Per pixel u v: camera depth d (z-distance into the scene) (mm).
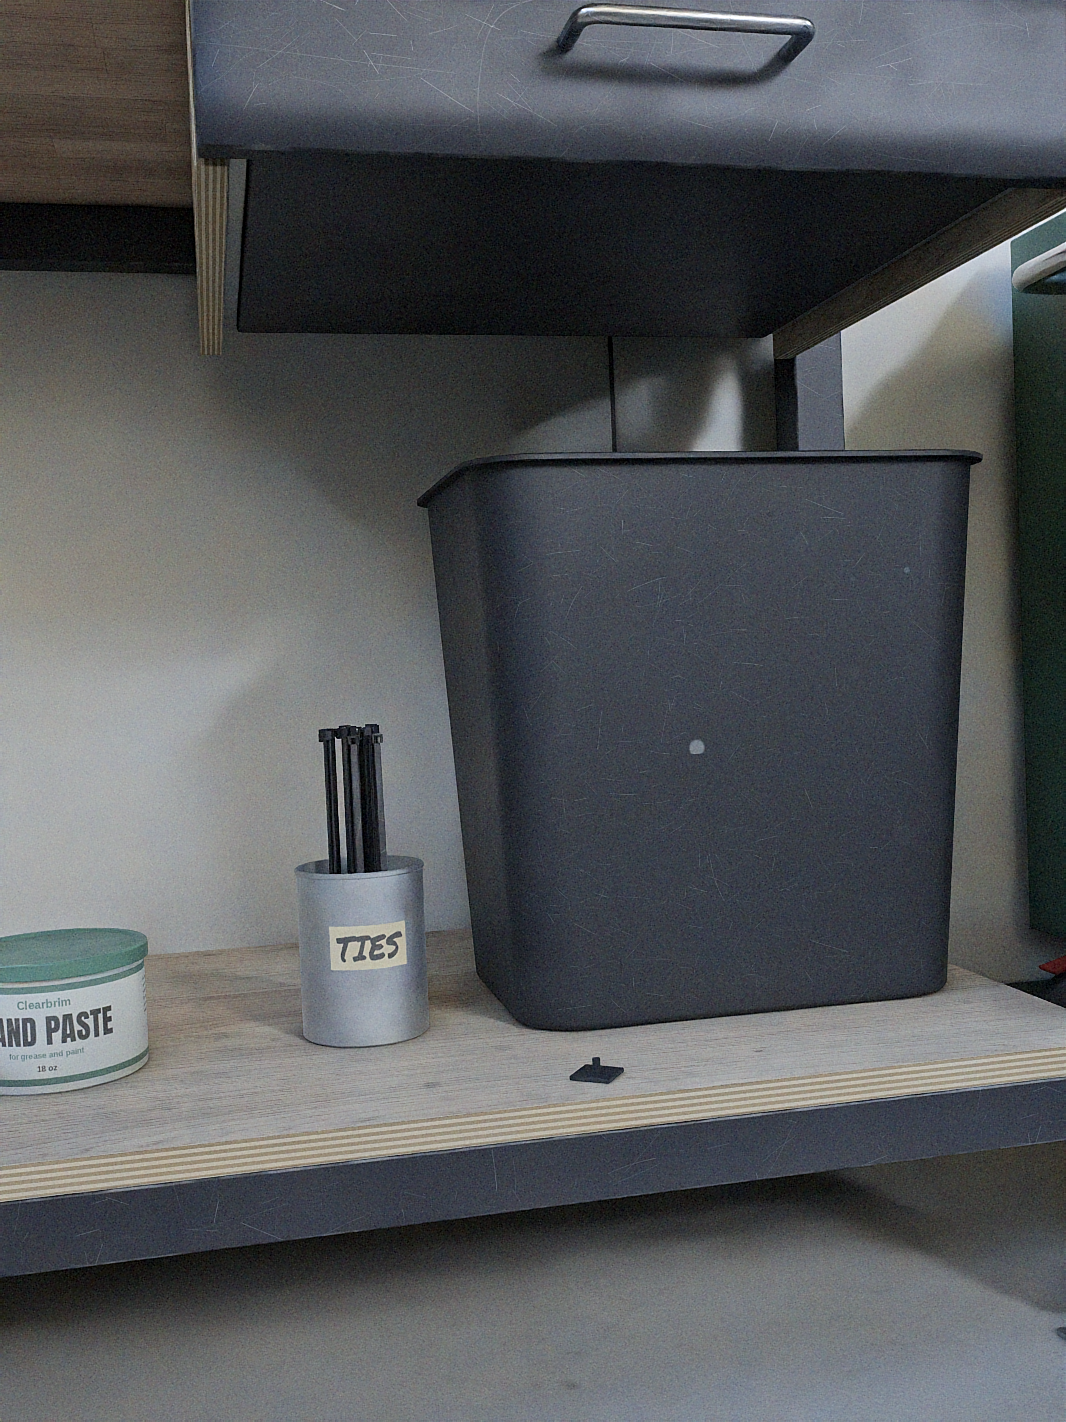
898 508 941
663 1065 842
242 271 992
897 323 1415
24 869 1245
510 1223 1110
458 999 1029
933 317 1423
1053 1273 982
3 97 966
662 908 927
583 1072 823
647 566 906
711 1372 866
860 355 1407
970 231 950
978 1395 827
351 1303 981
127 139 1050
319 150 735
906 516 943
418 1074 844
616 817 915
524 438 1334
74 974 835
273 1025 976
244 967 1173
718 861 933
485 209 877
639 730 914
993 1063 837
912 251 1028
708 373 1372
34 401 1236
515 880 926
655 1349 898
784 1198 1137
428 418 1313
